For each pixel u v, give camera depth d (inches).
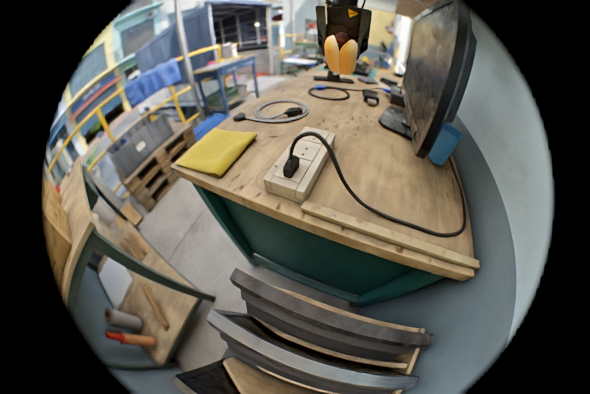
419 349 8.64
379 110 20.77
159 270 30.45
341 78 29.20
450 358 4.91
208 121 74.09
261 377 11.73
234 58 72.83
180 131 51.26
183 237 43.25
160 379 12.38
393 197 11.64
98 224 30.68
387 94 25.89
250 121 18.44
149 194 46.26
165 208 49.41
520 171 4.52
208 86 99.72
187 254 40.22
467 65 4.36
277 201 11.56
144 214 47.73
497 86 5.65
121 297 23.73
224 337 8.83
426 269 9.07
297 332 10.09
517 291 2.62
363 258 16.69
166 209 49.16
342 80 28.20
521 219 4.11
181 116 72.39
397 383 5.57
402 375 6.23
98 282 22.80
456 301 8.11
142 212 48.24
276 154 14.54
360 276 20.97
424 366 6.69
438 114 6.62
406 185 12.34
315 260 22.68
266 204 11.42
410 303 14.91
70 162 67.45
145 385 7.45
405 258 9.14
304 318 9.39
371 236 9.88
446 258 8.15
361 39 9.29
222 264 39.19
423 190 12.02
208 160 13.75
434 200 11.39
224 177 13.03
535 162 2.80
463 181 12.50
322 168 13.42
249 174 13.15
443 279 11.22
